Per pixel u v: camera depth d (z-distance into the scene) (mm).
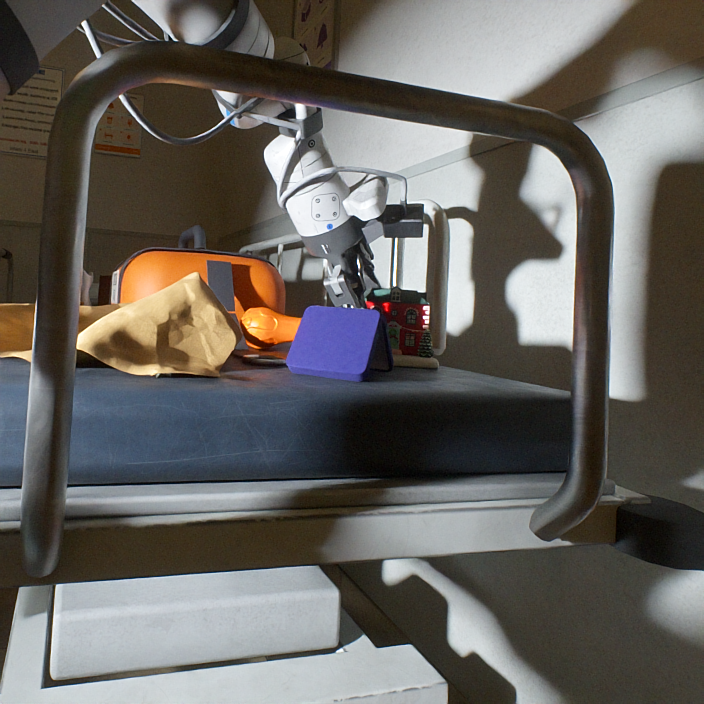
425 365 648
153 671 1018
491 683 811
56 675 630
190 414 395
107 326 468
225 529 378
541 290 773
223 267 826
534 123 393
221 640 681
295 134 559
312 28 1645
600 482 400
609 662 642
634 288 644
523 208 815
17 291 2396
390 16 1222
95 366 492
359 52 1353
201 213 2623
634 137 657
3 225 2388
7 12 230
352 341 516
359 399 437
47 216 307
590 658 665
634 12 668
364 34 1335
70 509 361
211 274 814
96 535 356
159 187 2573
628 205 658
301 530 393
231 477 407
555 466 483
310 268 1550
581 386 409
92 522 361
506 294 836
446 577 921
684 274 592
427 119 377
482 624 836
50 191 307
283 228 1779
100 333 459
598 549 665
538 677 734
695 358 576
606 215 408
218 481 416
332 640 721
